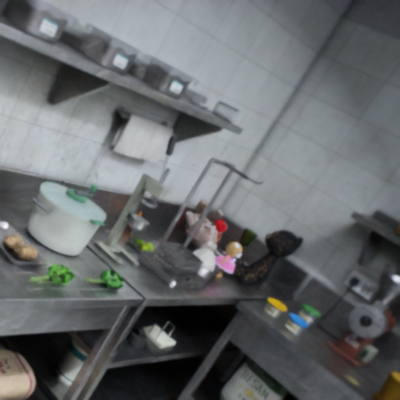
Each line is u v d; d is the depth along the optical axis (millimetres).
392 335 2965
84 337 2561
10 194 2459
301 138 3338
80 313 2104
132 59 2156
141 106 2674
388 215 3026
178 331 3088
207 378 3483
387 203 3031
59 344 3036
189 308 3455
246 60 2940
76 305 2019
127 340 2696
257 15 2791
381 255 3039
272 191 3438
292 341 2644
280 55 3088
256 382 2915
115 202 2924
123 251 2606
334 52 3240
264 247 3426
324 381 2553
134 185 2988
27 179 2467
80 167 2666
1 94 2177
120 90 2534
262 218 3472
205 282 2671
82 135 2554
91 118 2527
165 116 2816
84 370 2398
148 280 2477
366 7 3143
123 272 2423
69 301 1979
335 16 3181
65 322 2080
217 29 2680
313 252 3267
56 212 2196
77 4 2150
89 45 2142
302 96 3345
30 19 1821
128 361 2565
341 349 2809
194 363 3579
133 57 2153
